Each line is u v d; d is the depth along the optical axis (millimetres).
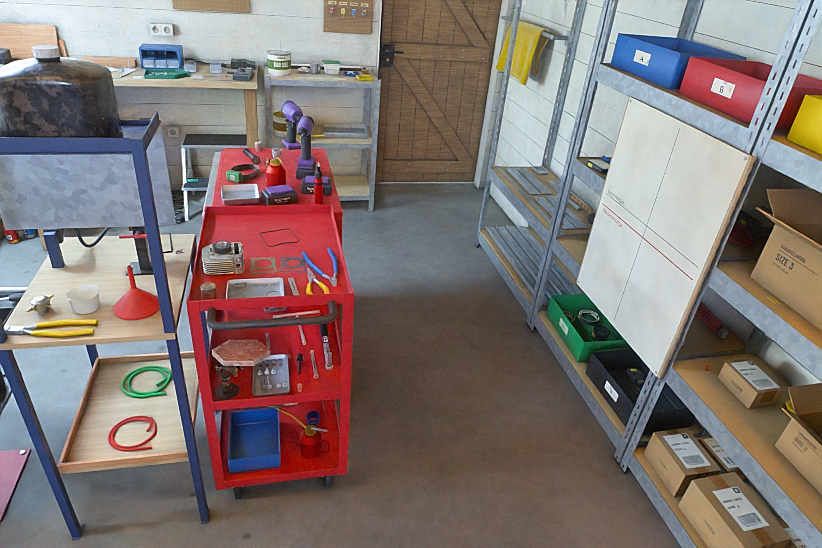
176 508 1861
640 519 1987
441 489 2026
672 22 2330
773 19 1853
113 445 1693
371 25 3660
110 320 1430
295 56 3672
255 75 3395
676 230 1777
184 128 3755
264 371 1761
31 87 1069
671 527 1898
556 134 3345
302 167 2211
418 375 2542
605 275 2179
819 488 1460
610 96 2792
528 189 3084
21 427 2081
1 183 1341
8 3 3150
